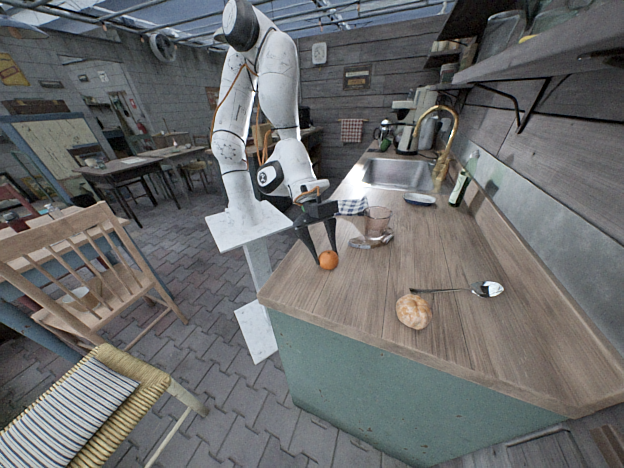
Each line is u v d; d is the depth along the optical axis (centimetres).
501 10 92.2
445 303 45.3
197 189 369.4
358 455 86.1
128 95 485.1
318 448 88.3
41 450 55.4
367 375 51.2
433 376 40.1
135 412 65.8
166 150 304.2
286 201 269.9
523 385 32.1
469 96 120.2
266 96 50.9
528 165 55.1
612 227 32.1
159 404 103.5
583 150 39.9
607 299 30.1
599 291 31.4
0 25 143.9
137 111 502.9
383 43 258.2
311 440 90.5
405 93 281.7
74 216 76.4
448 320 41.9
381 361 44.6
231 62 58.8
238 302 154.9
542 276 40.6
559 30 20.6
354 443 89.5
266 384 109.1
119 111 526.4
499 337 38.6
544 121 52.5
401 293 48.1
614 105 35.8
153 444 91.3
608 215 33.0
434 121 162.3
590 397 28.5
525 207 51.7
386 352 41.8
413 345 38.0
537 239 45.6
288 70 49.6
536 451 36.8
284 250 207.3
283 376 111.9
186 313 148.6
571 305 33.9
